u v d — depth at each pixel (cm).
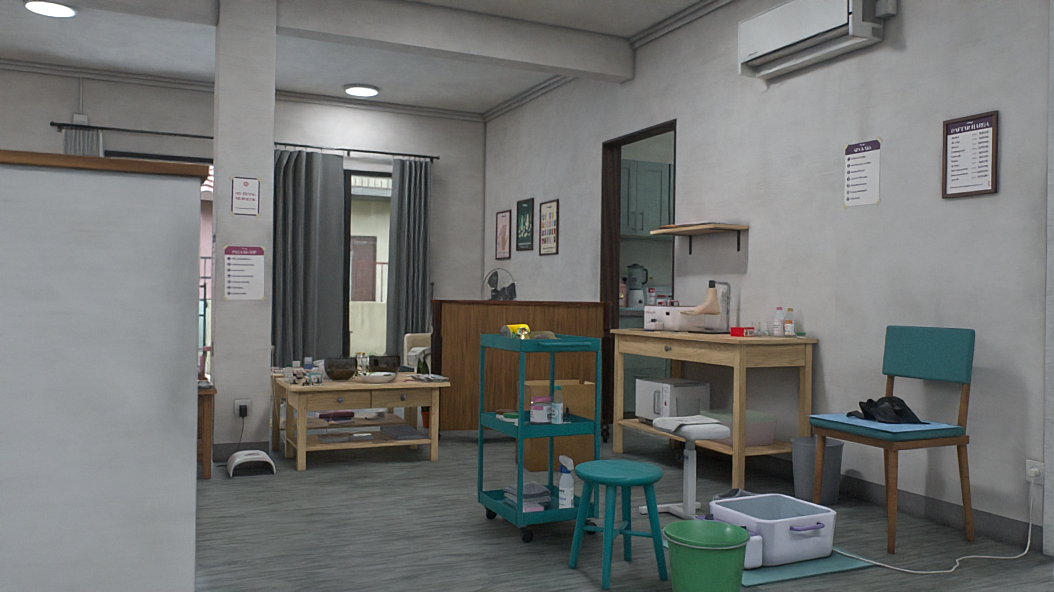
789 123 439.9
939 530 342.9
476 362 526.9
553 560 296.4
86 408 161.3
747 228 467.1
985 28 338.3
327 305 760.3
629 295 682.8
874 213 388.1
